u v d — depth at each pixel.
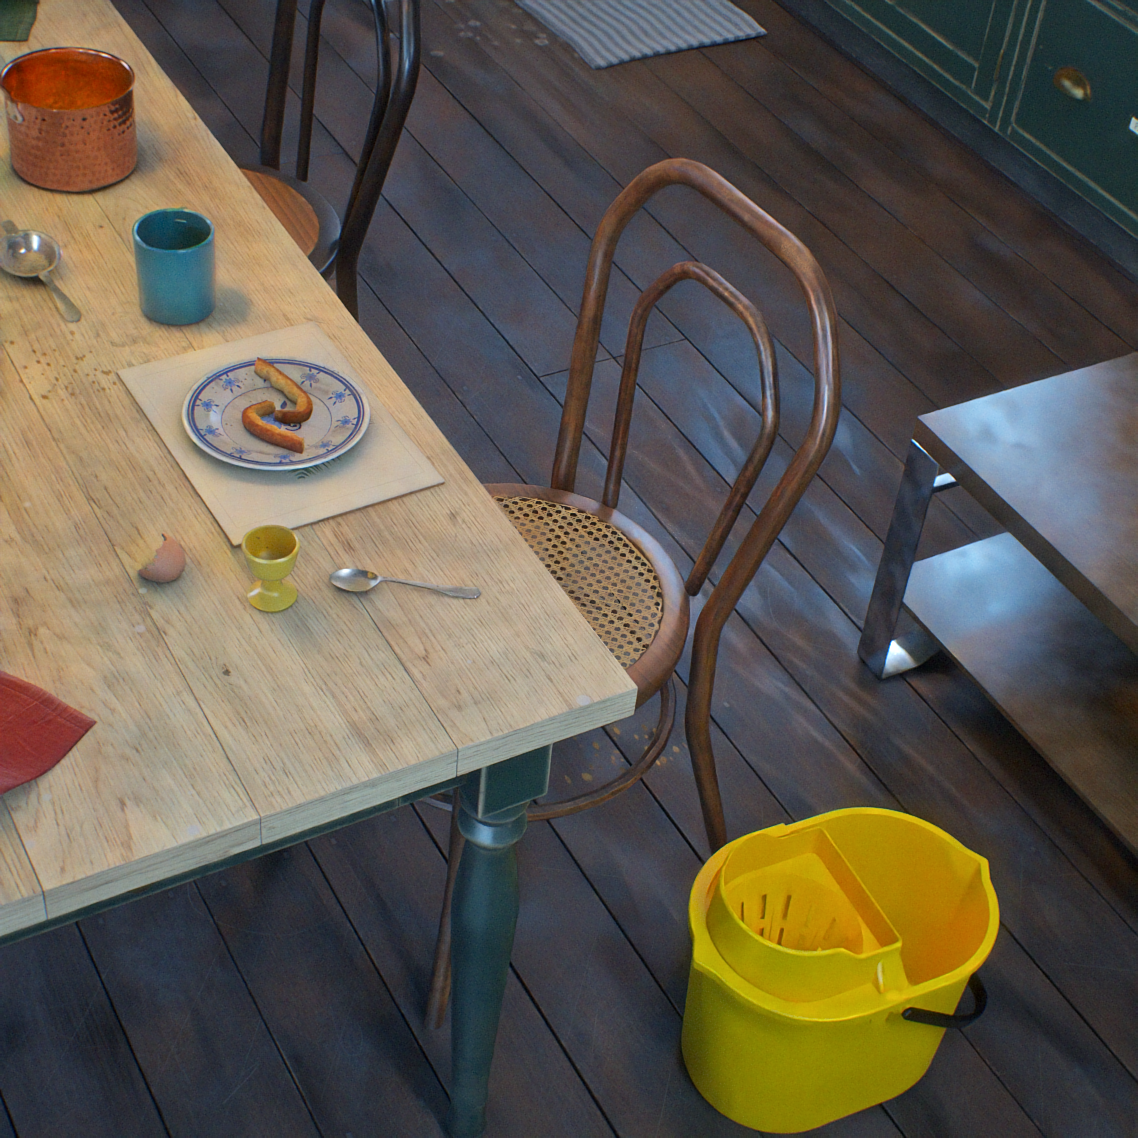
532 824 2.498
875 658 2.738
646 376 3.261
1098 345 3.453
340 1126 2.144
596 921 2.389
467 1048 2.014
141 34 4.012
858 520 3.023
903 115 4.041
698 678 2.168
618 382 3.241
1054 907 2.470
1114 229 3.657
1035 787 2.626
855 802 2.576
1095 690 2.542
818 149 3.899
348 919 2.366
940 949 2.269
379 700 1.590
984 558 2.725
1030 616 2.641
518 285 3.434
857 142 3.935
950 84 3.894
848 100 4.069
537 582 1.716
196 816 1.481
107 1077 2.165
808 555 2.948
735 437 3.155
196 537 1.721
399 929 2.354
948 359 3.378
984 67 3.790
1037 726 2.482
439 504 1.785
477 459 3.053
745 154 3.858
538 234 3.566
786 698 2.712
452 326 3.321
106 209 2.109
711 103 4.005
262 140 2.784
